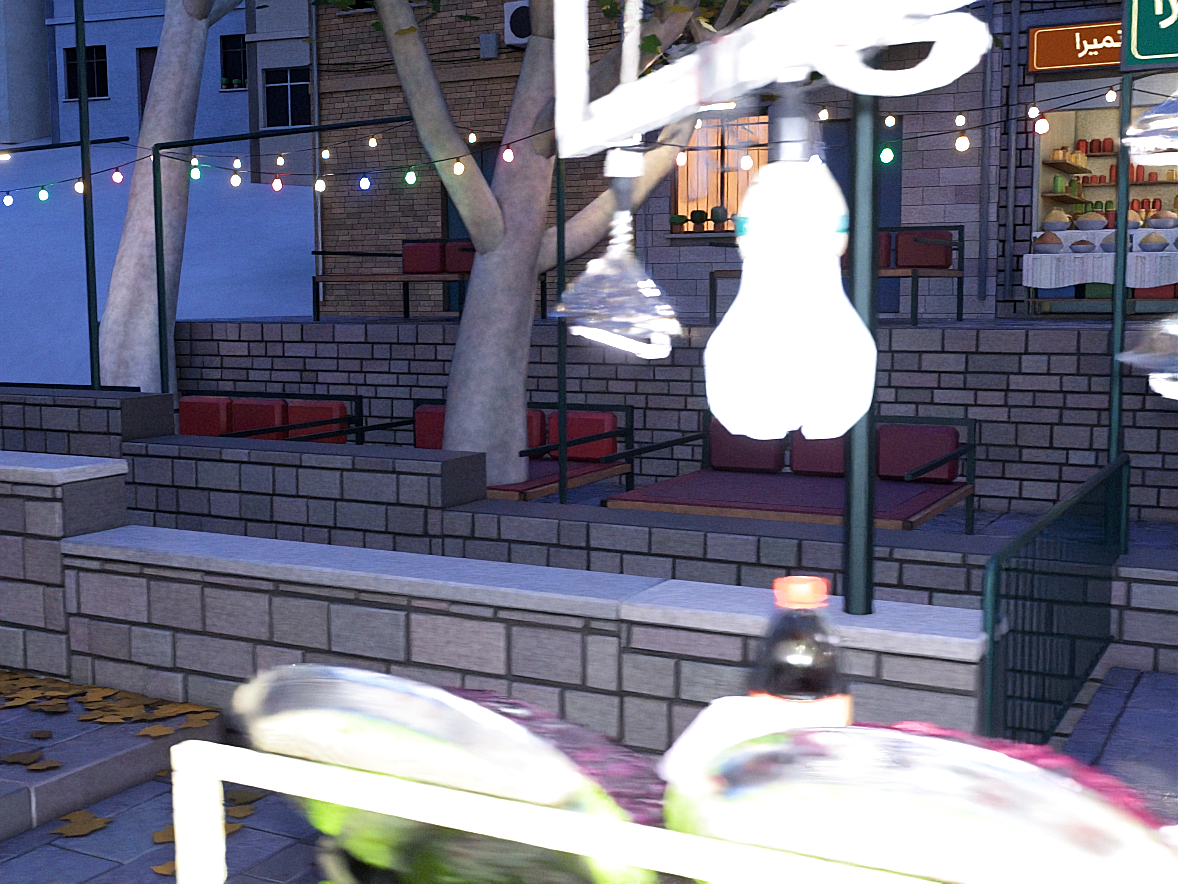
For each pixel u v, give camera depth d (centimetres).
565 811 108.6
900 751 87.7
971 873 92.0
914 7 115.6
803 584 134.9
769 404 134.0
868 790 89.5
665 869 101.6
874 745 88.5
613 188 197.3
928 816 89.0
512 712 115.2
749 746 94.4
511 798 109.8
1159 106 191.0
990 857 89.7
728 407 140.5
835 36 127.1
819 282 136.7
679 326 192.8
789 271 135.6
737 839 100.7
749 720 128.6
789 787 92.9
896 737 87.3
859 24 123.3
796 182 134.8
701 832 102.6
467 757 107.4
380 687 107.8
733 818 98.7
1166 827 98.8
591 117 193.5
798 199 134.3
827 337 133.6
